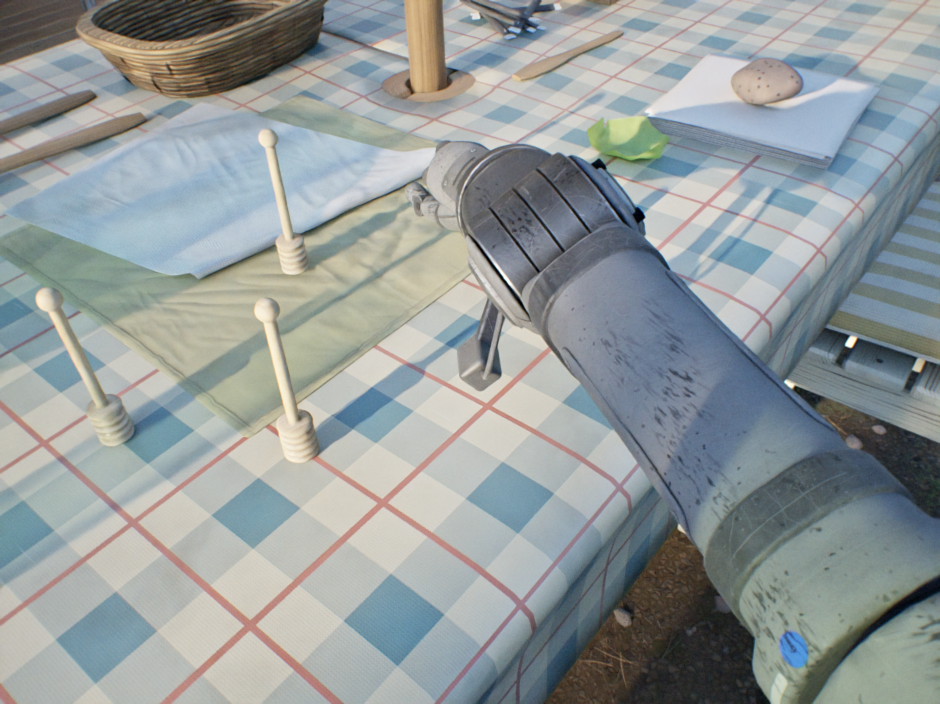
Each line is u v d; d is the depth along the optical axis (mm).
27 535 430
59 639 383
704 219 625
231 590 398
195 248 621
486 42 914
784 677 189
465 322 547
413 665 366
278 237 585
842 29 901
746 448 216
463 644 375
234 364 524
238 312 564
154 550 419
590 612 512
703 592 1215
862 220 646
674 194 656
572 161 326
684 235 610
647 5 982
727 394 230
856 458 204
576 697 1104
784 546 195
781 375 694
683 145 718
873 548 183
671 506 233
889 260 975
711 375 237
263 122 780
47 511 441
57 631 387
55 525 434
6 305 581
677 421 234
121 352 538
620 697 1101
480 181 394
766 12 951
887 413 944
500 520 422
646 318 262
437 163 488
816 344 948
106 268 610
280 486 447
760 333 538
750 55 860
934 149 856
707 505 217
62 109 812
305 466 457
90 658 375
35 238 644
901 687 164
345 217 650
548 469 446
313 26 890
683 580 1231
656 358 250
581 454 454
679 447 230
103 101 832
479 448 459
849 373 944
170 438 478
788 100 742
